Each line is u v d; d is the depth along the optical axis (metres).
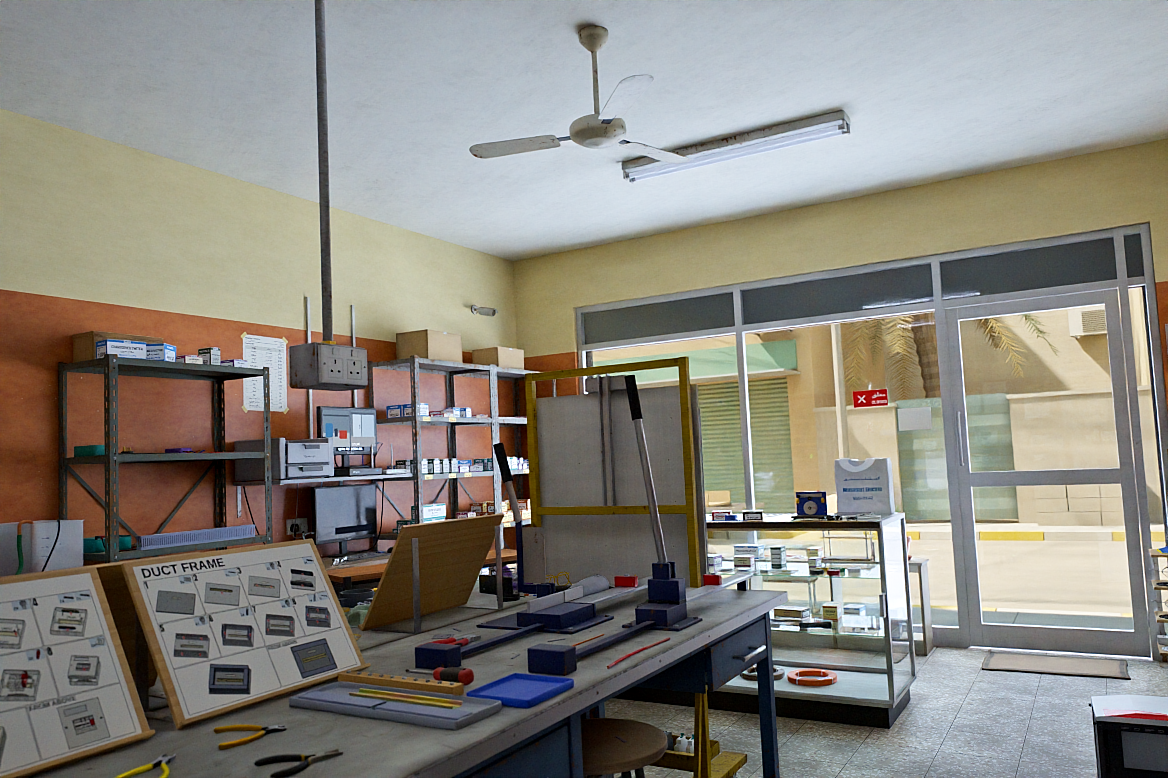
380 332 5.775
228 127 4.160
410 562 2.384
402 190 5.220
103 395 4.133
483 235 6.327
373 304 5.738
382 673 1.865
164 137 4.246
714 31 3.434
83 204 4.120
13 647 1.381
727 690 4.252
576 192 5.413
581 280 6.835
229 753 1.373
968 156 5.071
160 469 4.354
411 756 1.319
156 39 3.298
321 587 1.927
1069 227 5.146
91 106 3.859
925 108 4.318
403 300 5.993
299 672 1.754
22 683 1.360
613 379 3.256
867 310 5.752
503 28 3.334
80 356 3.965
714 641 2.337
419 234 6.190
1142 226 4.991
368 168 4.813
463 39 3.406
